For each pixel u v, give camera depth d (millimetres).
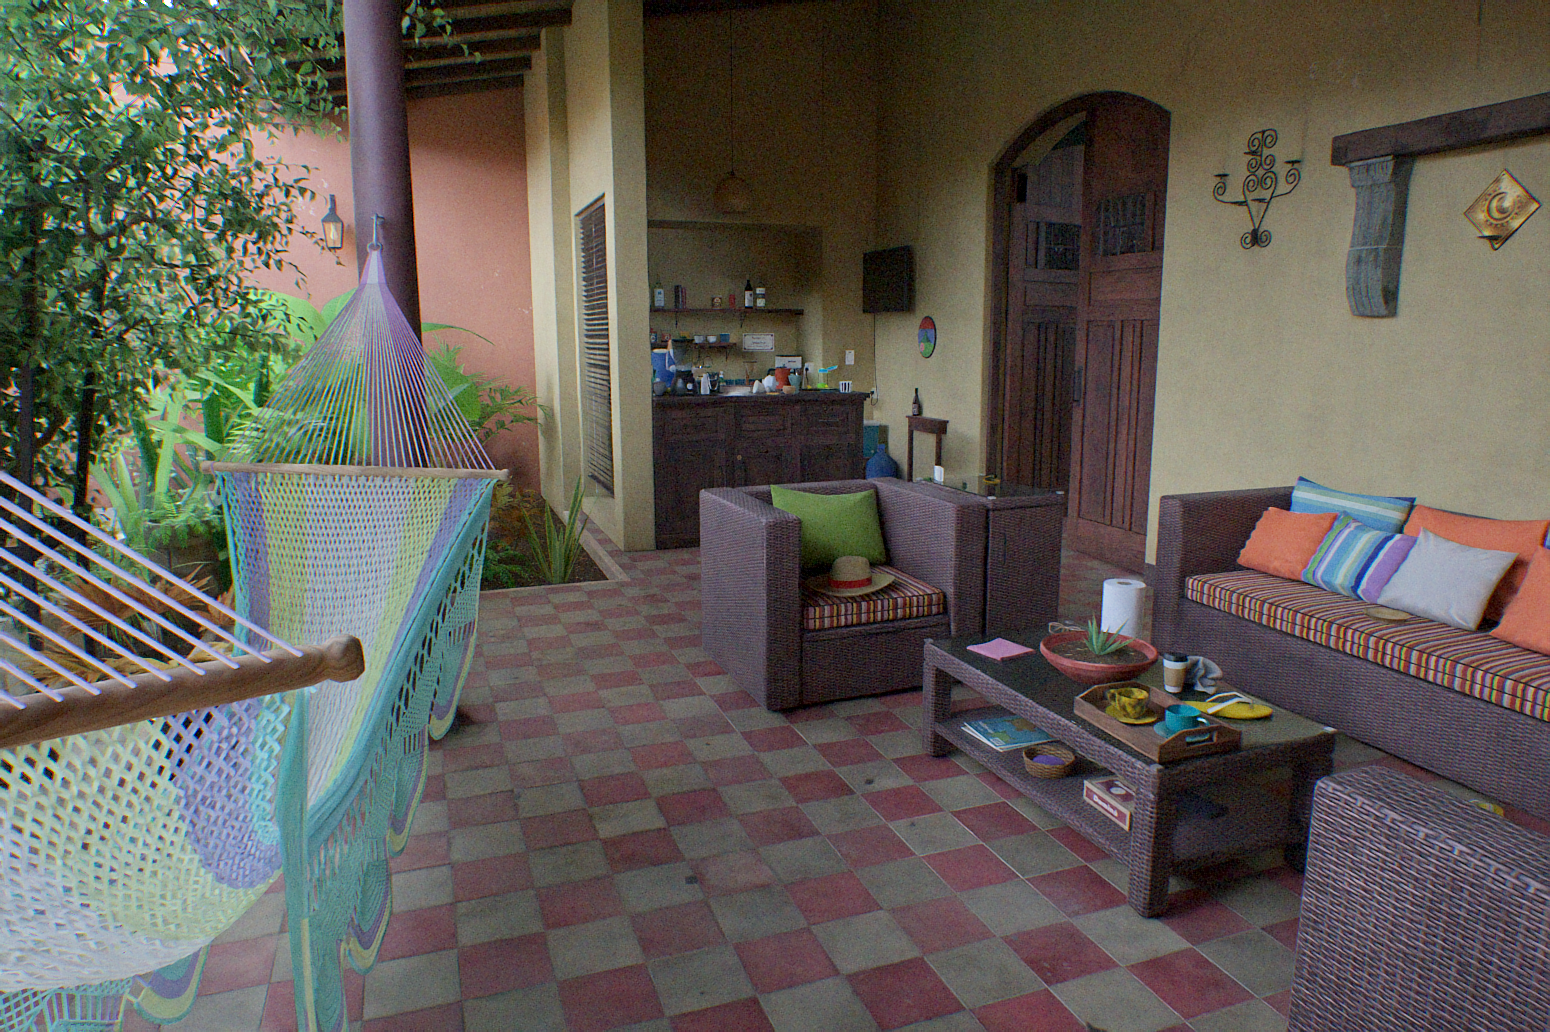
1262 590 3855
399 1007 2077
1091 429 6185
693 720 3656
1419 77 3863
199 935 1166
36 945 885
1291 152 4470
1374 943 1367
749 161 8060
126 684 684
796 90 8095
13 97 2669
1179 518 4103
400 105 3221
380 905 1839
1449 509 3880
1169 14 5119
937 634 3907
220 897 1112
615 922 2390
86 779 3215
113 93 4942
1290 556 3938
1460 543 3473
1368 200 4028
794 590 3625
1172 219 5213
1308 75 4351
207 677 712
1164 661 2797
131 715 688
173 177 2906
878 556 4247
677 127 7815
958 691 3944
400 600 2455
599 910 2440
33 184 2650
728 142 7975
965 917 2406
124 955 1032
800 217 8288
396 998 2105
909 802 3007
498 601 5297
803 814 2934
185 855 901
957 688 3978
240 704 755
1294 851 2577
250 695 730
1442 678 3062
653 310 8413
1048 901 2475
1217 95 4857
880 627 3795
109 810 2936
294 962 1108
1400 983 1330
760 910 2441
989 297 7029
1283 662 3647
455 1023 2029
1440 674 3069
